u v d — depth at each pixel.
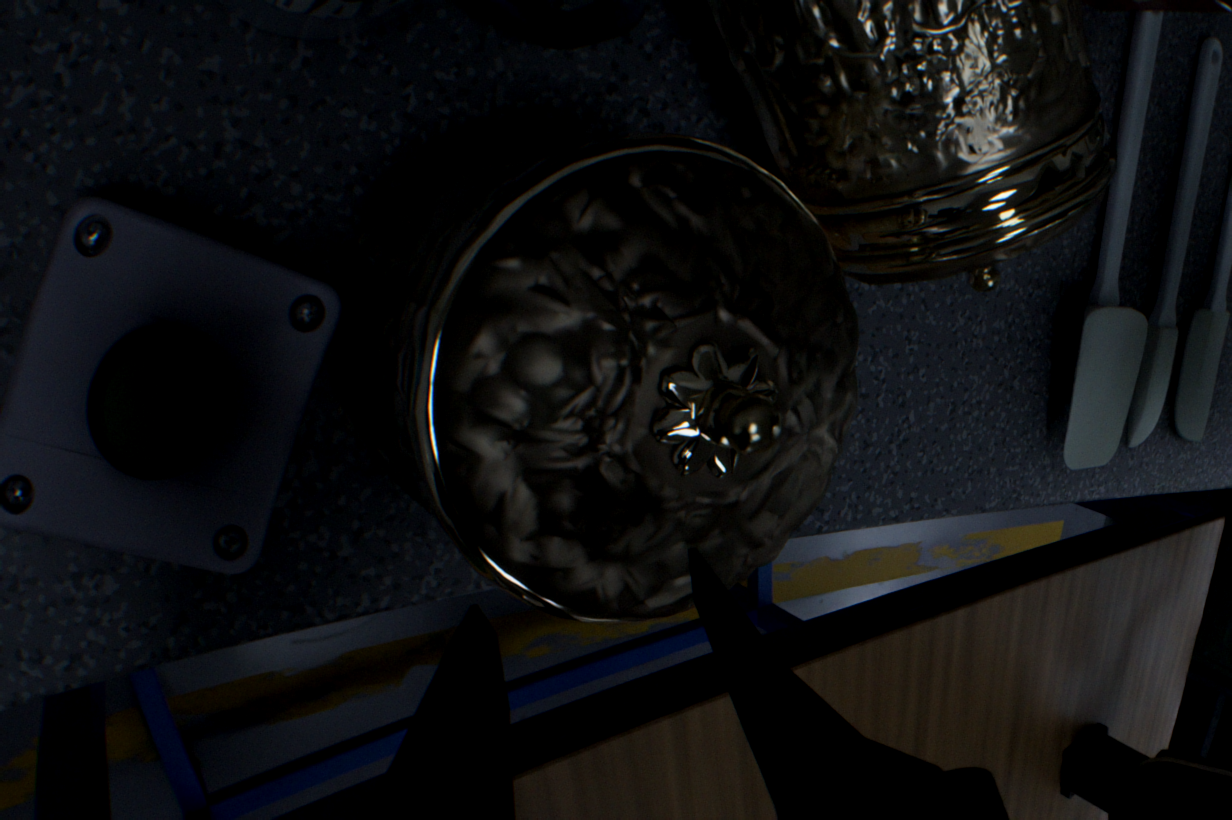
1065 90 0.213
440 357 0.125
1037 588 0.608
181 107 0.115
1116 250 0.410
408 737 0.123
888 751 0.120
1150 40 0.357
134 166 0.113
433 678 0.132
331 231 0.163
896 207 0.220
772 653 0.139
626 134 0.136
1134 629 0.758
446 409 0.129
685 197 0.143
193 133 0.121
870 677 0.507
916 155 0.208
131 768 0.713
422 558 0.226
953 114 0.200
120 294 0.101
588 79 0.197
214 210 0.135
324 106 0.145
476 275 0.123
